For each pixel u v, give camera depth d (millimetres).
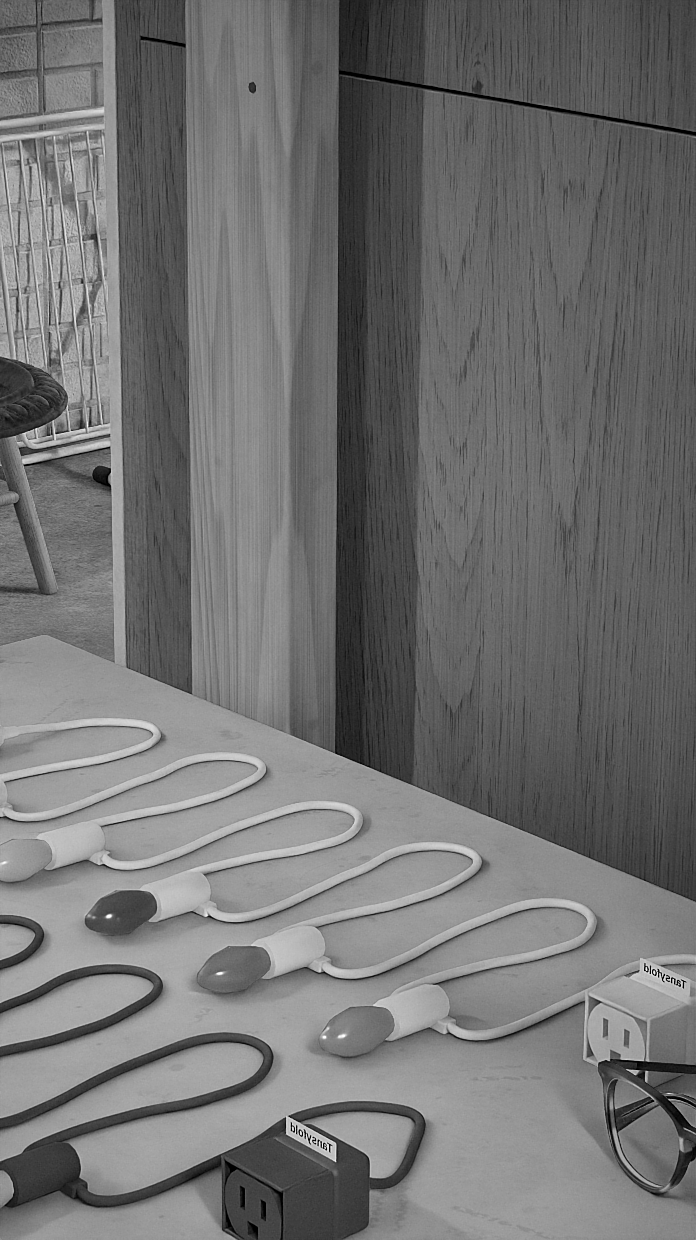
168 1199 1233
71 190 5433
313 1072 1340
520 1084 1330
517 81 1601
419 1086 1328
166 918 1488
